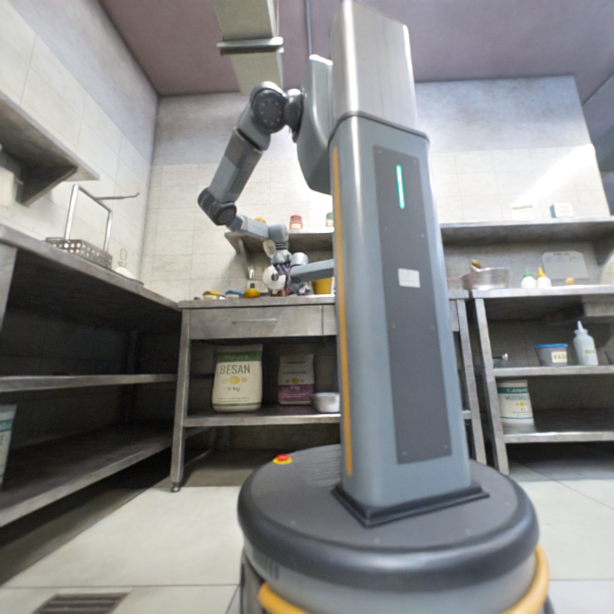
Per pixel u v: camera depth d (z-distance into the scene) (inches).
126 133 80.59
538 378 74.92
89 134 67.71
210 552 31.29
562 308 64.53
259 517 18.17
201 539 33.82
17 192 51.23
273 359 77.85
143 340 79.93
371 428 18.35
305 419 49.32
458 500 18.92
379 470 17.82
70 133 62.58
